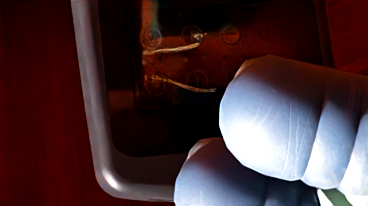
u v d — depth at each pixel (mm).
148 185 137
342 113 59
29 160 370
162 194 139
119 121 139
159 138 140
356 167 60
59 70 388
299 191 72
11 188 364
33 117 376
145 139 139
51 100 382
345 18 313
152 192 138
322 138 60
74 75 390
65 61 390
